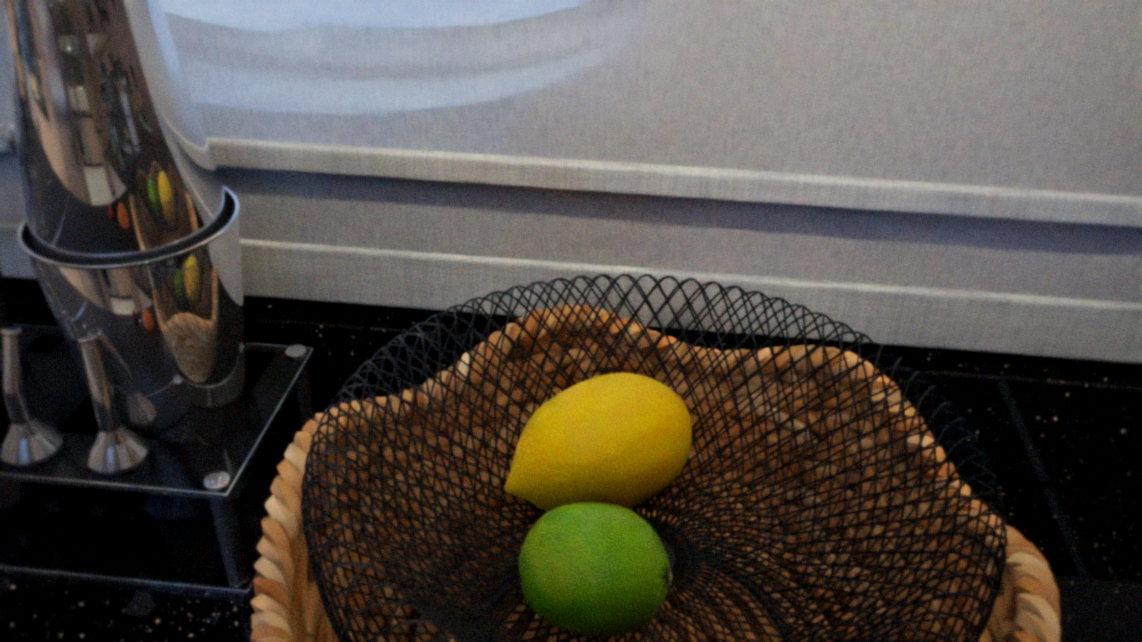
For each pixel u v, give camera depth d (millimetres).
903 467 465
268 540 394
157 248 429
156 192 421
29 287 585
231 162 517
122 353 450
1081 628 479
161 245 430
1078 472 559
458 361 507
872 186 488
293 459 413
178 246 435
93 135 402
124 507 472
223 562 476
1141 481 557
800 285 528
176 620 470
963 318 528
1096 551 522
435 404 494
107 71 395
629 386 412
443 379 497
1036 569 367
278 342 569
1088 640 473
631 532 357
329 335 563
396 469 477
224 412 497
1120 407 533
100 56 392
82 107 396
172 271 434
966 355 548
